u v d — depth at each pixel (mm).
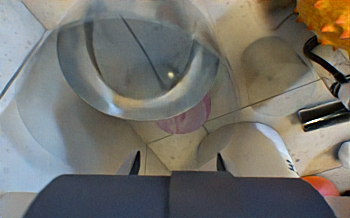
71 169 255
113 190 56
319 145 436
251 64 336
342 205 89
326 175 488
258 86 358
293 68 342
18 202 87
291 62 336
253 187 59
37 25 286
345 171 482
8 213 82
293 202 54
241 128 383
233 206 51
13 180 199
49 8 284
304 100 376
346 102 250
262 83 355
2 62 228
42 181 221
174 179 59
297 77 351
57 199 54
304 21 240
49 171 231
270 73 345
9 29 248
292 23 304
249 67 339
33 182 213
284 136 420
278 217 51
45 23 294
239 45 319
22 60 249
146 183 60
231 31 308
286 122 401
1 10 248
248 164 336
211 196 54
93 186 58
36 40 276
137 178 63
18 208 84
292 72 346
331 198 93
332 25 202
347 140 431
